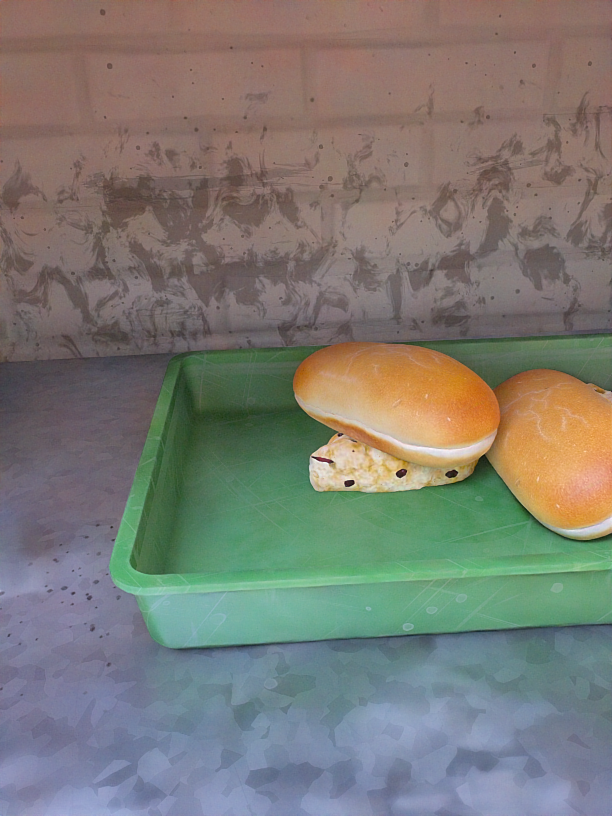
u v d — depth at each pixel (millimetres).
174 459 445
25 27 569
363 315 702
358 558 385
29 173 617
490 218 672
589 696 304
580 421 388
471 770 274
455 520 415
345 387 423
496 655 326
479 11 596
